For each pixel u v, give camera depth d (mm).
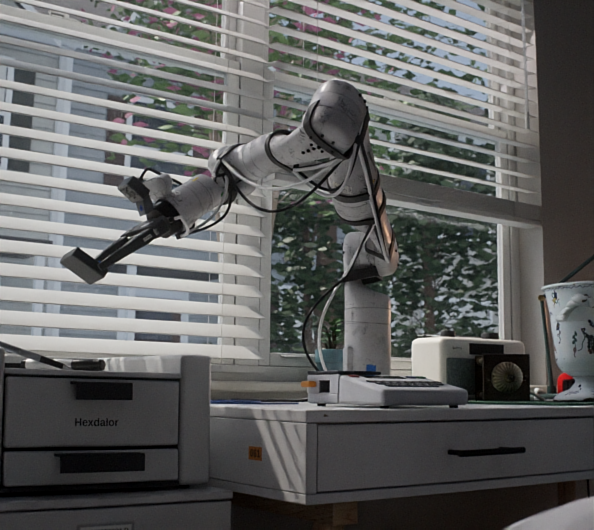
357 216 1605
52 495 1142
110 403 1198
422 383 1344
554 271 2436
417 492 1249
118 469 1165
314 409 1164
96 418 1184
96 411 1185
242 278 1940
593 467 1490
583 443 1480
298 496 1150
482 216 2288
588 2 2679
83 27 1783
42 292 1623
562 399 1757
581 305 1741
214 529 1227
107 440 1190
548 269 2421
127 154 1720
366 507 1968
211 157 1667
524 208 2385
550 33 2545
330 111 1392
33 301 1581
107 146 1717
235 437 1287
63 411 1158
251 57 1932
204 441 1276
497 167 2338
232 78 1984
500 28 2565
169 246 1752
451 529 2112
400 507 2026
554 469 1430
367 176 1503
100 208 1707
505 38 2453
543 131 2474
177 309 1758
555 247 2449
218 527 1231
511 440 1376
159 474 1227
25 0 1646
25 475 1117
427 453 1270
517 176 2513
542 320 2199
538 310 2411
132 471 1204
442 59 2271
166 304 1761
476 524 2163
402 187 2129
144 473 1214
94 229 1696
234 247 1870
